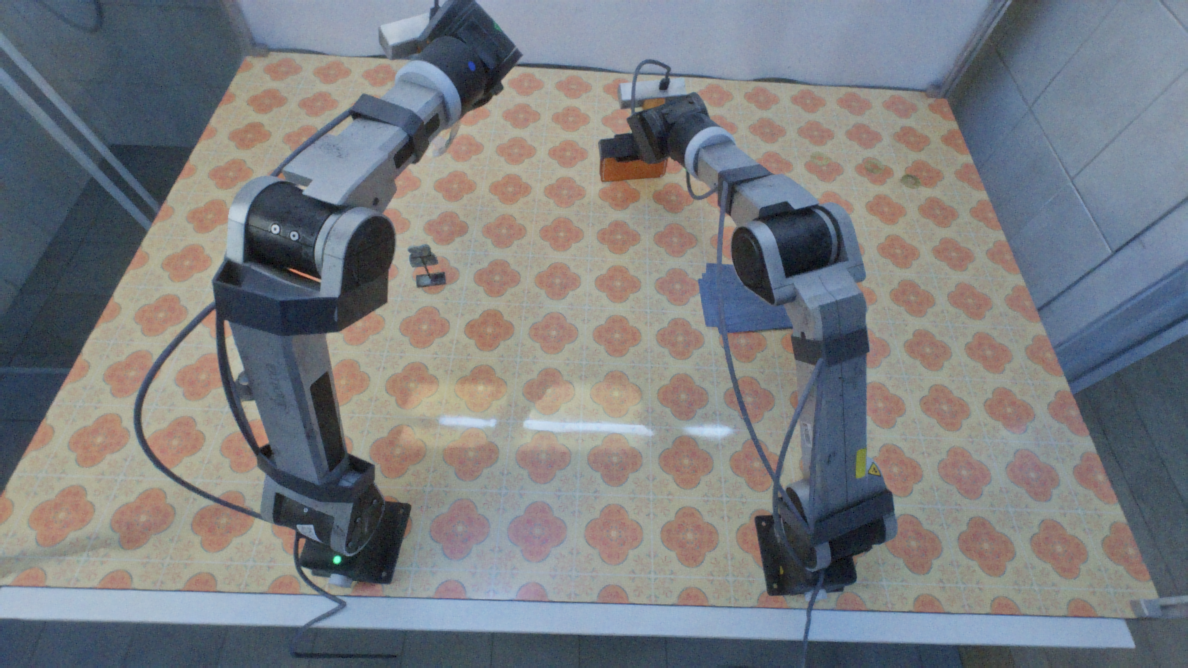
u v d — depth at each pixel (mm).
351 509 504
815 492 531
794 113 1067
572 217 909
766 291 483
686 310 831
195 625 1266
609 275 856
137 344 758
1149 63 894
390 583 628
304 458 463
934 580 660
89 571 619
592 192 939
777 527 503
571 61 1097
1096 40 988
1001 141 1210
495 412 736
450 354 775
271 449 473
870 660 1302
